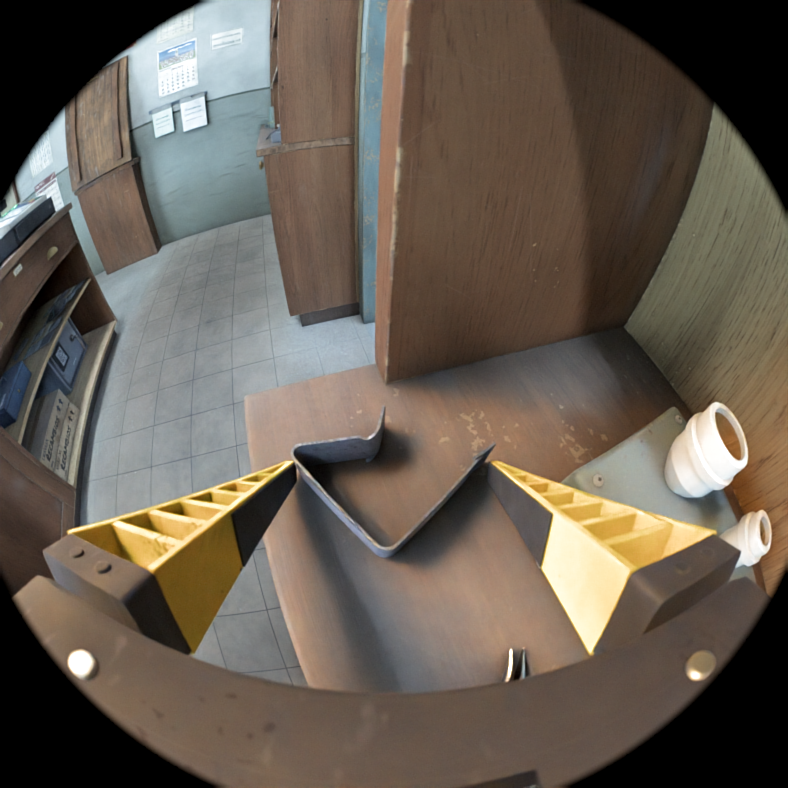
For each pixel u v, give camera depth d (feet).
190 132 4.968
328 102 2.411
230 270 5.966
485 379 0.681
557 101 0.267
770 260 0.279
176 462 3.348
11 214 1.263
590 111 0.279
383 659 0.350
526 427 0.610
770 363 0.356
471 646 0.363
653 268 0.657
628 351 0.785
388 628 0.382
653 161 0.363
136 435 3.500
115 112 3.053
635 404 0.661
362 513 0.496
